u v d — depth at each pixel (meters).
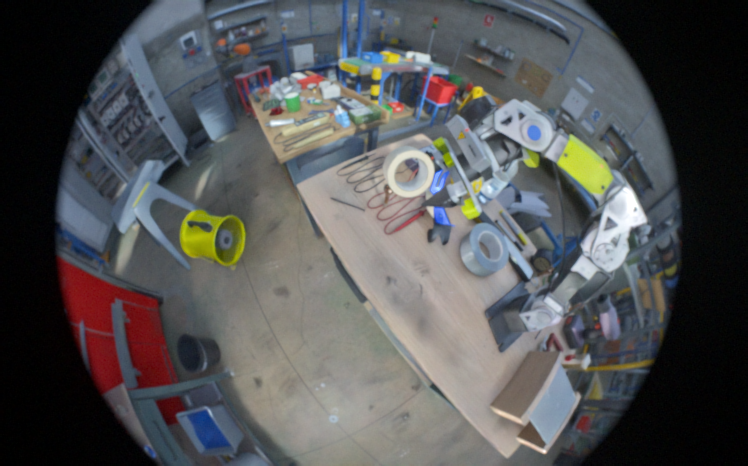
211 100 1.410
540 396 0.159
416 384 0.892
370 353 0.989
